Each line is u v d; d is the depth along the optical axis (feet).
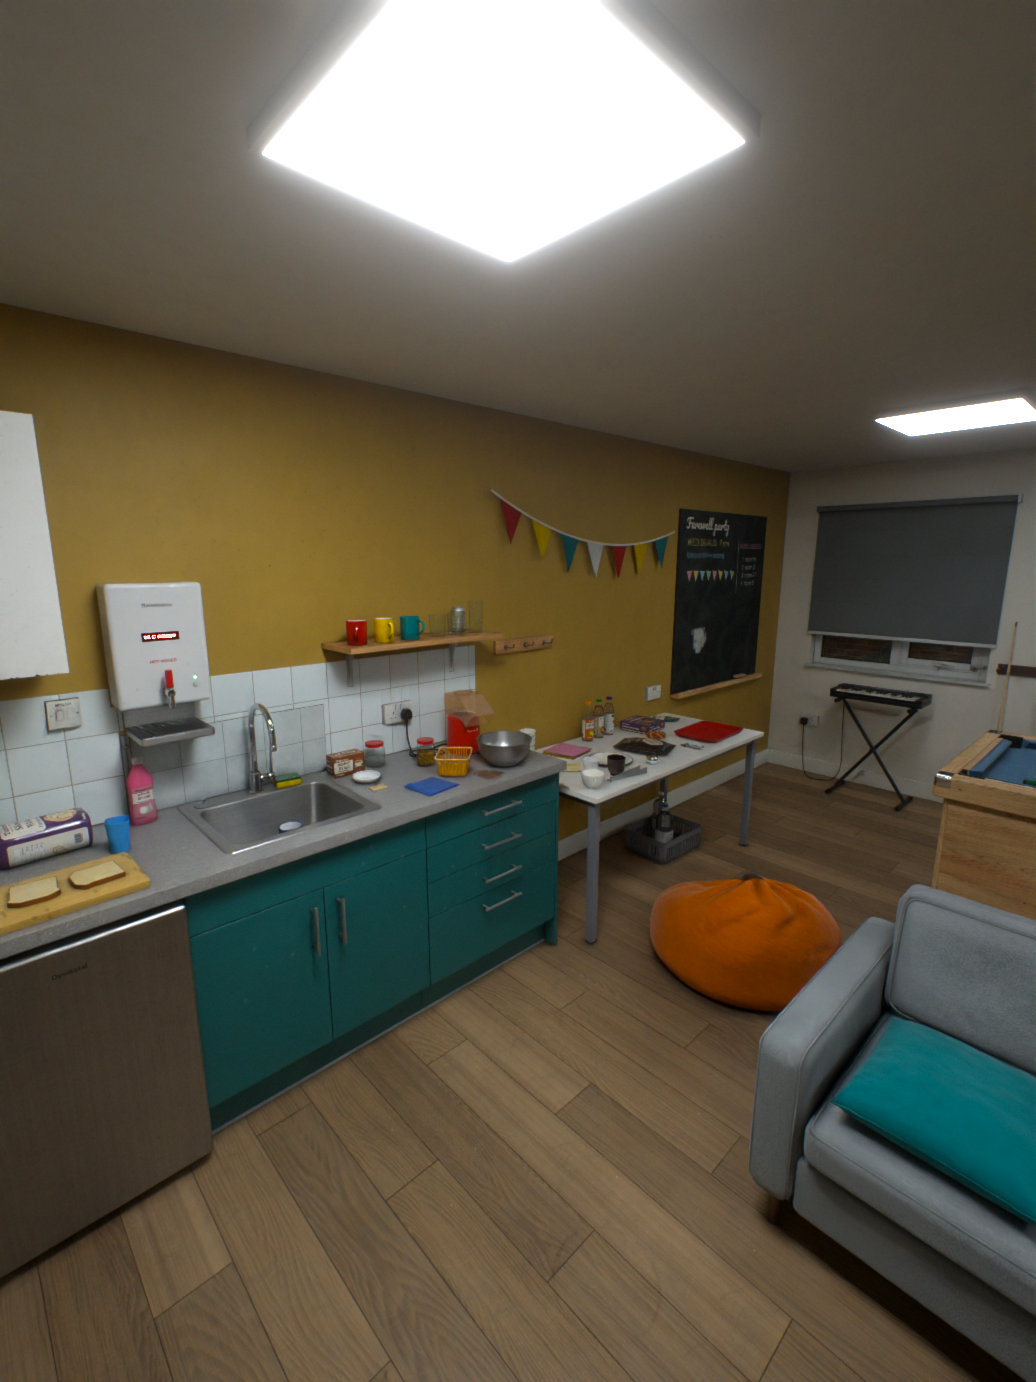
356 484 8.333
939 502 14.357
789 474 16.811
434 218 4.082
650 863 12.245
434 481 9.163
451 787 7.918
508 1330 4.822
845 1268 5.239
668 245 4.685
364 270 5.079
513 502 10.265
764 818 14.368
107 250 4.745
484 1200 5.802
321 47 2.796
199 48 2.877
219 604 7.371
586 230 4.470
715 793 15.913
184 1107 5.879
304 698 8.254
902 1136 4.617
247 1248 5.401
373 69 2.843
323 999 6.911
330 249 4.736
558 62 2.805
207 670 7.003
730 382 8.301
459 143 3.349
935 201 4.117
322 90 2.970
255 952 6.282
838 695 15.458
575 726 12.187
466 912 8.228
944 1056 5.073
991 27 2.772
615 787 9.501
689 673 14.720
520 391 8.723
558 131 3.256
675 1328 4.832
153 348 6.555
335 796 7.879
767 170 3.786
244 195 4.034
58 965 5.006
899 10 2.685
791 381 8.260
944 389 8.662
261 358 7.281
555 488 10.878
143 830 6.688
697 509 14.012
